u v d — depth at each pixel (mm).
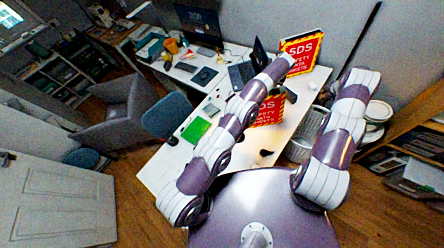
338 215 1337
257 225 459
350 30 962
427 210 1231
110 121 1466
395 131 1025
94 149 1838
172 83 1862
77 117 2333
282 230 446
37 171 1296
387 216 1266
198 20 1364
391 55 937
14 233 1014
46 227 1169
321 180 347
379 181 1388
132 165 2045
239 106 445
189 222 419
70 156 1679
